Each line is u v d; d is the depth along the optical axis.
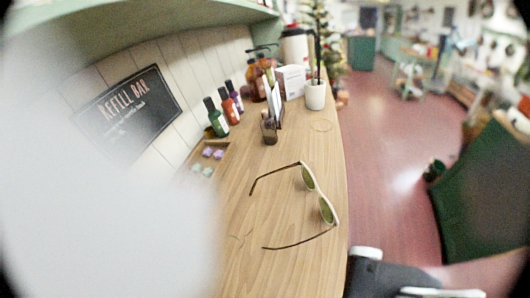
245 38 0.715
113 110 0.202
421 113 1.377
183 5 0.151
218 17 0.328
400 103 1.647
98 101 0.168
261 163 0.341
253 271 0.177
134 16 0.104
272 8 0.577
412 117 1.376
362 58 2.651
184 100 0.399
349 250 0.712
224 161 0.348
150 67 0.266
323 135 0.361
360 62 2.741
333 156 0.305
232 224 0.245
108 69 0.177
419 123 1.268
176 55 0.338
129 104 0.235
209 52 0.469
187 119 0.420
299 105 0.498
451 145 0.883
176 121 0.379
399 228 0.674
